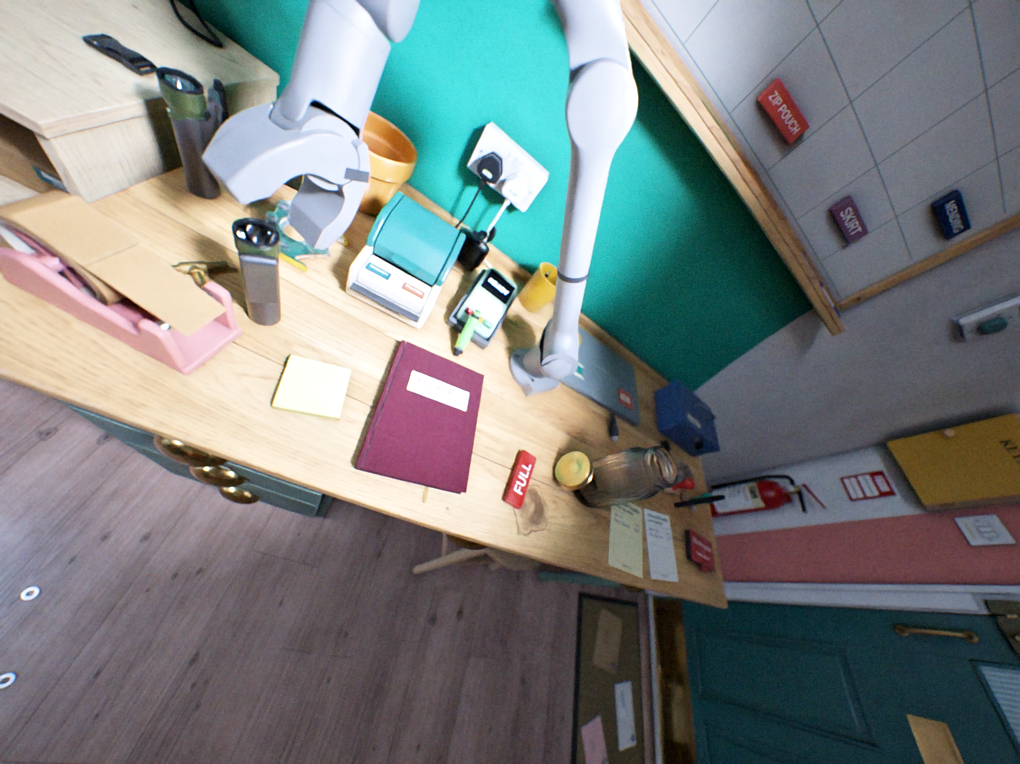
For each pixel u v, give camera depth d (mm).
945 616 778
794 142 459
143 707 567
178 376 301
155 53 372
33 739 480
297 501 612
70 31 318
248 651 692
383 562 949
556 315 486
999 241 506
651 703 1289
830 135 442
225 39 458
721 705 1096
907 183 466
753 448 1231
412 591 960
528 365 591
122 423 374
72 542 601
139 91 339
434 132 553
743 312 742
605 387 755
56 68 294
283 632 743
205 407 305
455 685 911
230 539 760
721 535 1395
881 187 479
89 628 569
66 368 253
